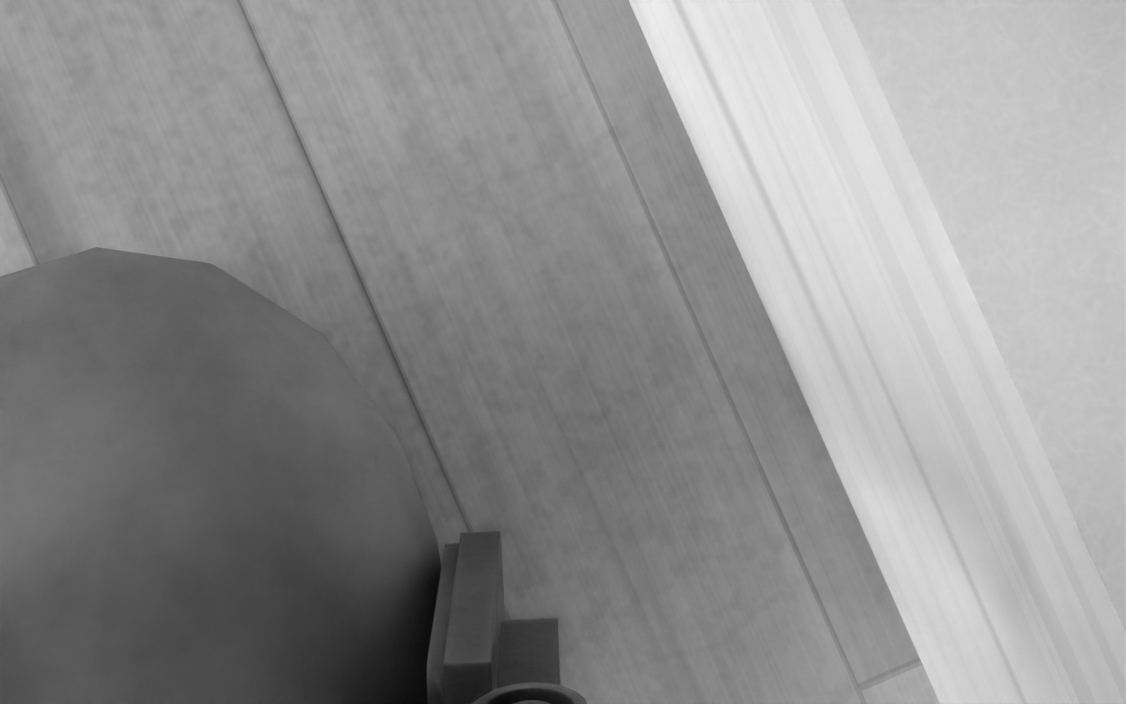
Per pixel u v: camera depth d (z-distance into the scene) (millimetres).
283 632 180
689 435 227
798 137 159
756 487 227
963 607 179
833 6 126
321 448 188
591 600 226
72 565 177
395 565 190
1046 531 131
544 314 227
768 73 160
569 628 226
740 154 194
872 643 226
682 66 208
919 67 123
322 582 182
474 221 228
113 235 227
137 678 177
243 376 187
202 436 181
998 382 126
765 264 211
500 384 227
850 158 142
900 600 221
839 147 144
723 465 227
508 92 228
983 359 127
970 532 159
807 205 168
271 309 199
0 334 185
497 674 179
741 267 228
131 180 227
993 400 130
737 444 227
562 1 229
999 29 123
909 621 221
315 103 228
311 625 181
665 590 226
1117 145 123
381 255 227
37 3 228
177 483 179
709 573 226
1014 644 161
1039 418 122
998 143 123
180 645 177
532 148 228
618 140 228
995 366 125
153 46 228
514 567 226
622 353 227
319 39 228
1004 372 123
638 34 229
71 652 176
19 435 179
